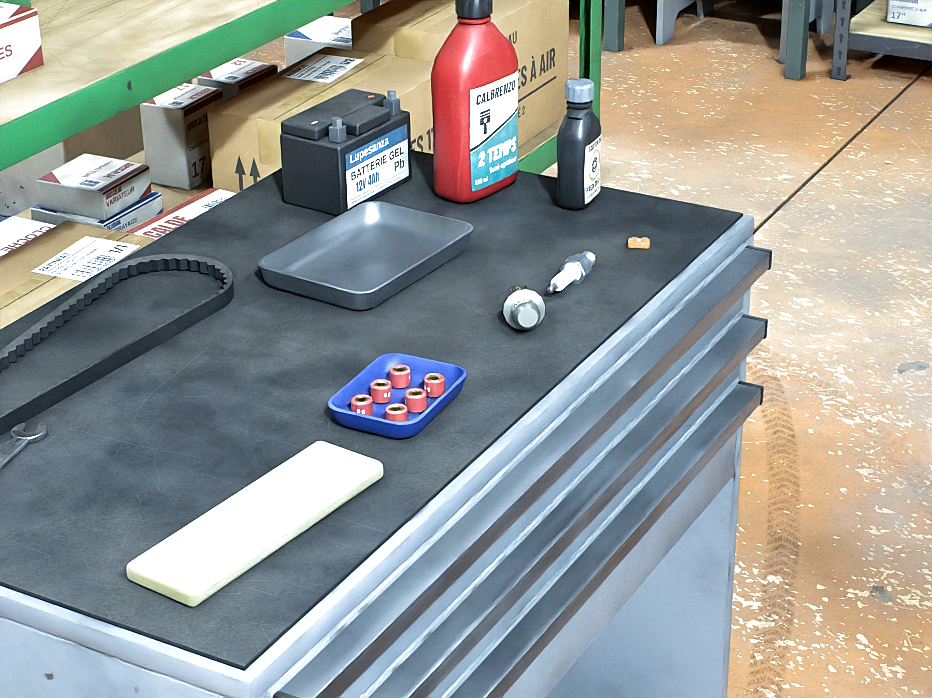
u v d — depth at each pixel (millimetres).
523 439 1382
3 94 1747
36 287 1937
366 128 1727
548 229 1698
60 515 1275
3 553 1234
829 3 4812
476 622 1322
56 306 1569
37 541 1246
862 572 2628
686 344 1570
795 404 3066
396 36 2491
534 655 1423
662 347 1543
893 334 3288
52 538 1249
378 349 1490
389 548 1240
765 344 3261
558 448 1398
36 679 1214
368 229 1697
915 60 4625
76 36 1903
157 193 2418
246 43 1974
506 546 1394
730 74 4550
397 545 1244
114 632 1160
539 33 2621
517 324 1495
